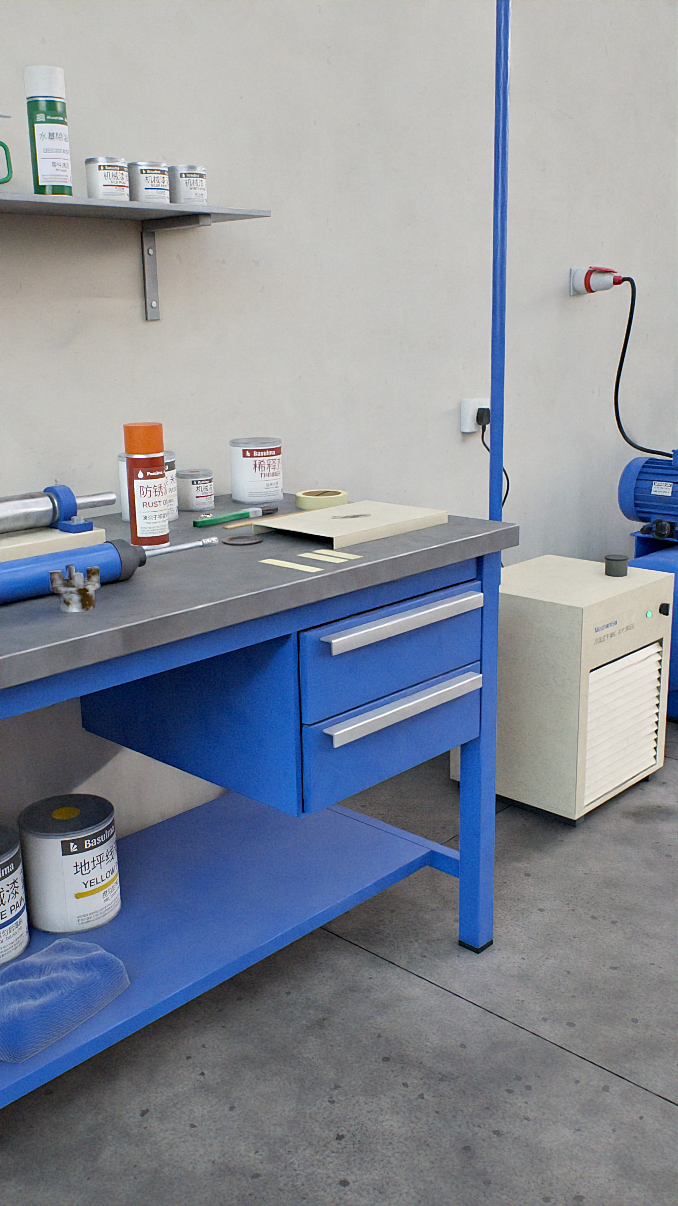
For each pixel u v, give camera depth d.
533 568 2.940
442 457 2.968
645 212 3.516
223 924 1.969
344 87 2.500
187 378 2.311
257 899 2.051
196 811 2.422
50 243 2.035
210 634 1.552
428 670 1.911
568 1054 1.882
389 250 2.692
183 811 2.496
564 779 2.674
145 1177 1.633
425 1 2.645
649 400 3.725
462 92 2.793
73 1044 1.652
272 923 1.969
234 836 2.301
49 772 2.218
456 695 1.938
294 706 1.707
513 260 3.057
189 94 2.203
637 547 3.339
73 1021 1.685
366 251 2.635
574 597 2.635
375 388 2.734
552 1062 1.863
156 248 2.204
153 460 1.822
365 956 2.182
